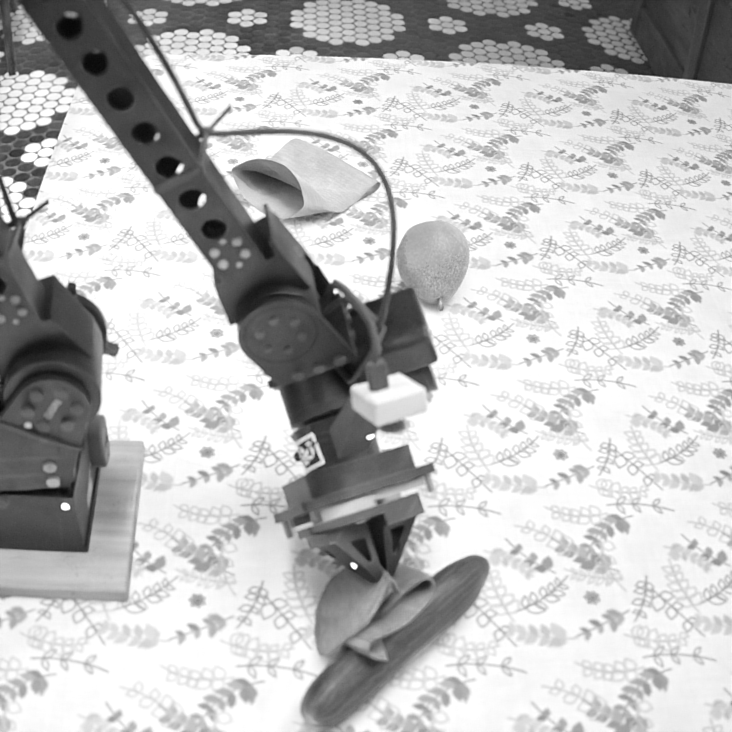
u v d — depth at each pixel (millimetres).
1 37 3091
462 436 935
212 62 1419
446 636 780
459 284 1049
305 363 719
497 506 878
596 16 3473
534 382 992
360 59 1451
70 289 722
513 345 1029
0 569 771
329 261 1105
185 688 730
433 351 739
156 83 600
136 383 953
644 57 3264
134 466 860
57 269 1066
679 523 876
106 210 1147
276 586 803
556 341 1038
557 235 1170
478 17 3372
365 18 3298
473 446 927
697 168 1308
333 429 739
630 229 1192
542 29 3345
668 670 766
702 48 2798
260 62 1426
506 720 729
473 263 1120
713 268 1150
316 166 1213
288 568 817
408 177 1234
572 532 862
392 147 1281
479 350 1020
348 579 779
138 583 794
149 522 838
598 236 1176
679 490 904
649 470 919
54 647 743
